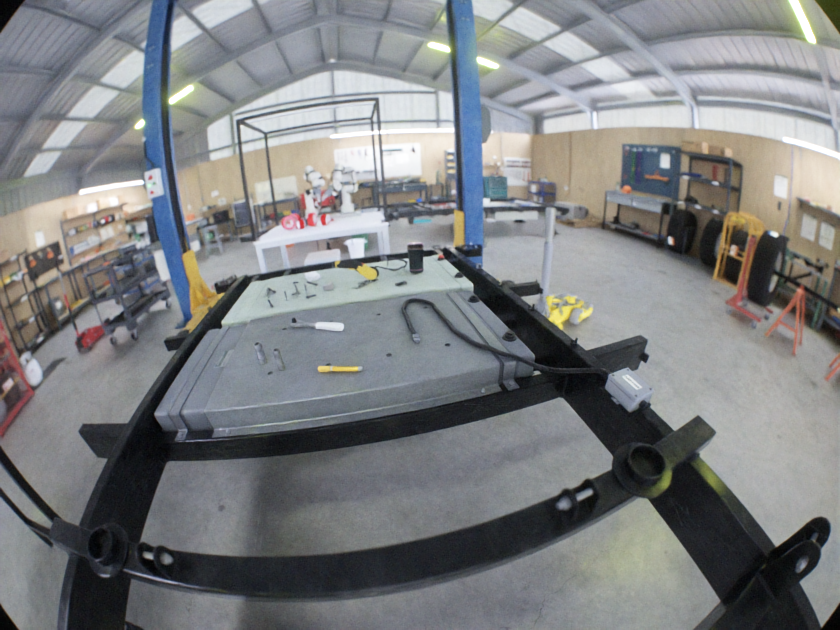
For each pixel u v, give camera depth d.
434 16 3.723
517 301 1.250
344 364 0.942
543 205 5.410
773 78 1.103
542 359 1.095
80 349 2.160
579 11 2.479
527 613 0.612
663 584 0.543
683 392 1.373
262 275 2.199
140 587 0.507
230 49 3.534
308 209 2.923
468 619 0.624
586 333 2.080
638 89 3.948
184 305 2.573
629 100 4.581
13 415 0.942
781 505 0.504
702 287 2.798
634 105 4.509
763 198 2.353
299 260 4.438
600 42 3.048
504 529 0.395
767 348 1.533
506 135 8.079
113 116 2.920
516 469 1.150
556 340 0.989
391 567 0.350
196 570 0.294
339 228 2.380
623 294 2.685
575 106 6.208
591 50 3.408
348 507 1.031
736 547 0.264
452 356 0.953
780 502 0.521
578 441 1.233
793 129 1.365
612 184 5.730
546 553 0.797
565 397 0.967
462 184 3.003
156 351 2.144
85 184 3.534
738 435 0.973
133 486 0.530
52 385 1.528
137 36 1.601
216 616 0.536
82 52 0.958
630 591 0.574
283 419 0.812
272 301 1.471
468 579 0.754
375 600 0.697
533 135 8.135
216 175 6.717
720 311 2.214
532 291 1.765
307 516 0.983
